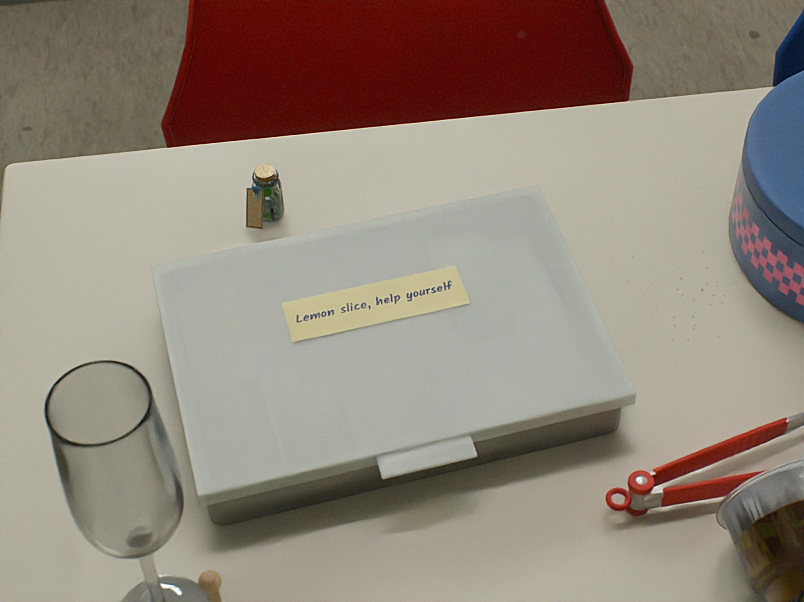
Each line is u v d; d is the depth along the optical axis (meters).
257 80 1.270
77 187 1.099
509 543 0.887
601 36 1.279
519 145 1.119
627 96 1.318
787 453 0.926
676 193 1.081
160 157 1.118
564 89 1.322
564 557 0.880
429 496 0.910
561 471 0.921
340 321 0.943
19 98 2.287
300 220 1.071
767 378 0.966
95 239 1.063
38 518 0.906
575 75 1.311
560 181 1.092
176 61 2.338
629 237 1.052
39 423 0.954
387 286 0.962
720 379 0.966
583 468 0.922
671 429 0.940
